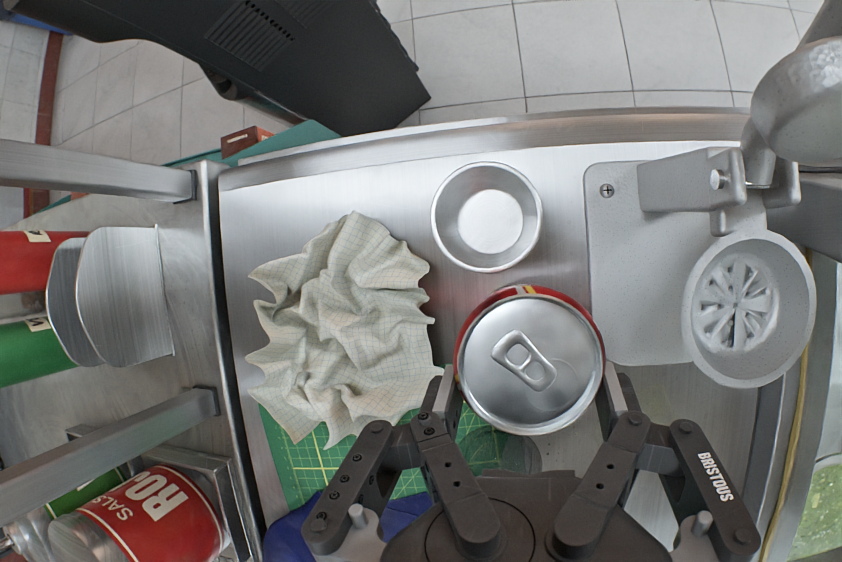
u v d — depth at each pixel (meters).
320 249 0.300
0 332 0.265
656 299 0.250
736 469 0.251
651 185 0.217
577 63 1.073
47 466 0.179
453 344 0.293
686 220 0.241
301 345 0.317
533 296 0.163
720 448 0.254
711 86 0.984
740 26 0.931
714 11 0.946
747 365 0.144
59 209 0.389
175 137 1.416
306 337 0.318
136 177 0.266
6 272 0.259
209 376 0.348
